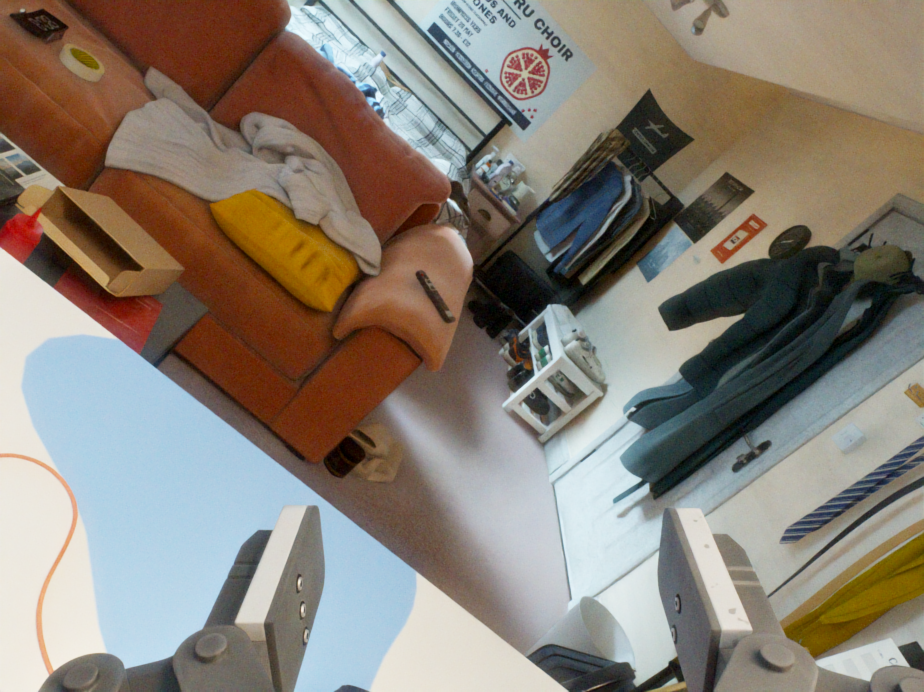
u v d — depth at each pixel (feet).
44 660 1.769
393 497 8.928
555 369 13.398
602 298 16.736
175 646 2.055
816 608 7.453
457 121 16.934
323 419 7.645
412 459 9.911
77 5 8.077
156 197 6.933
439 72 16.525
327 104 8.479
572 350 13.450
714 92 16.571
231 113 8.437
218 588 2.299
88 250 5.002
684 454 10.152
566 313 15.060
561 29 16.118
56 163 6.858
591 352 13.499
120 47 8.232
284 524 0.513
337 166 8.589
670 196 16.530
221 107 8.481
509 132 17.006
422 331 7.157
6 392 2.222
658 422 11.513
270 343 7.383
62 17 7.677
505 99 16.713
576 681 6.121
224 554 2.410
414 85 16.645
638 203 16.041
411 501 9.166
